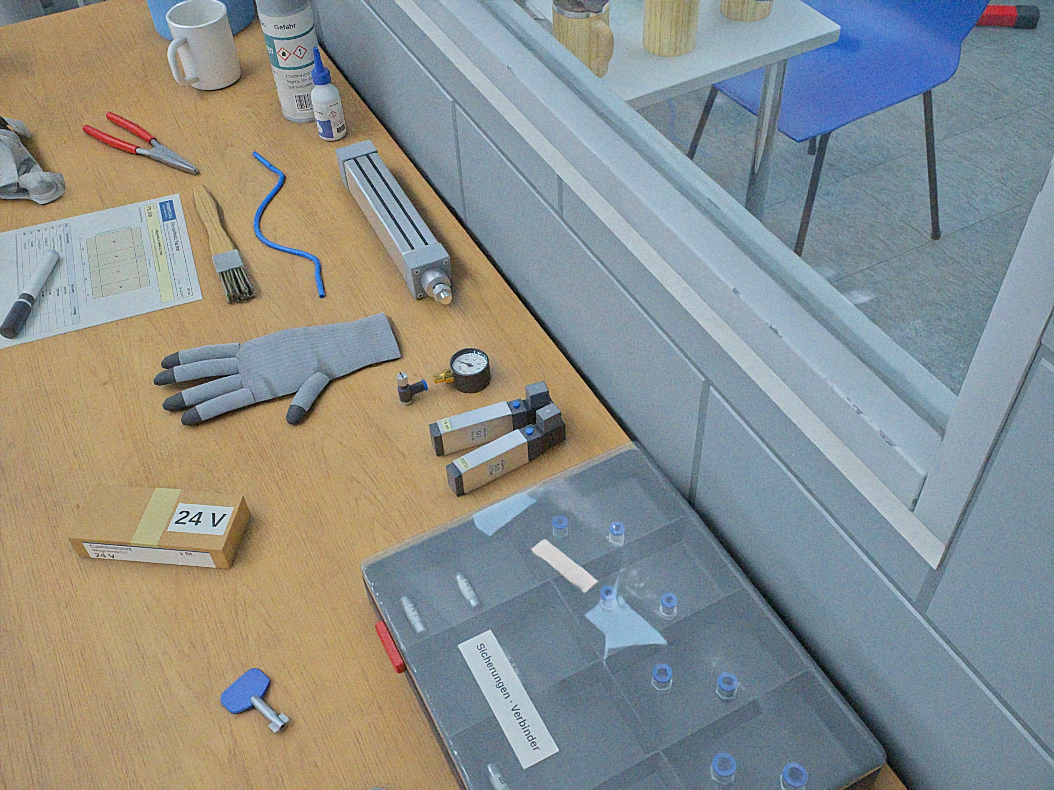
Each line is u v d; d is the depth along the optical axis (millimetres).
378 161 1262
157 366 1102
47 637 887
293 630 882
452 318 1135
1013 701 656
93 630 890
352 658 862
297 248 1227
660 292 883
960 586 660
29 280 1179
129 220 1274
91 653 875
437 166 1316
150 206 1291
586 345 1083
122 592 914
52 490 995
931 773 777
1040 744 651
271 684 849
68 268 1216
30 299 1162
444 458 1002
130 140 1393
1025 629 619
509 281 1230
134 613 899
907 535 694
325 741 814
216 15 1460
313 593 905
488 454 962
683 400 921
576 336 1099
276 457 1011
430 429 989
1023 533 589
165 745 818
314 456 1010
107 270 1211
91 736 826
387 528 949
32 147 1389
